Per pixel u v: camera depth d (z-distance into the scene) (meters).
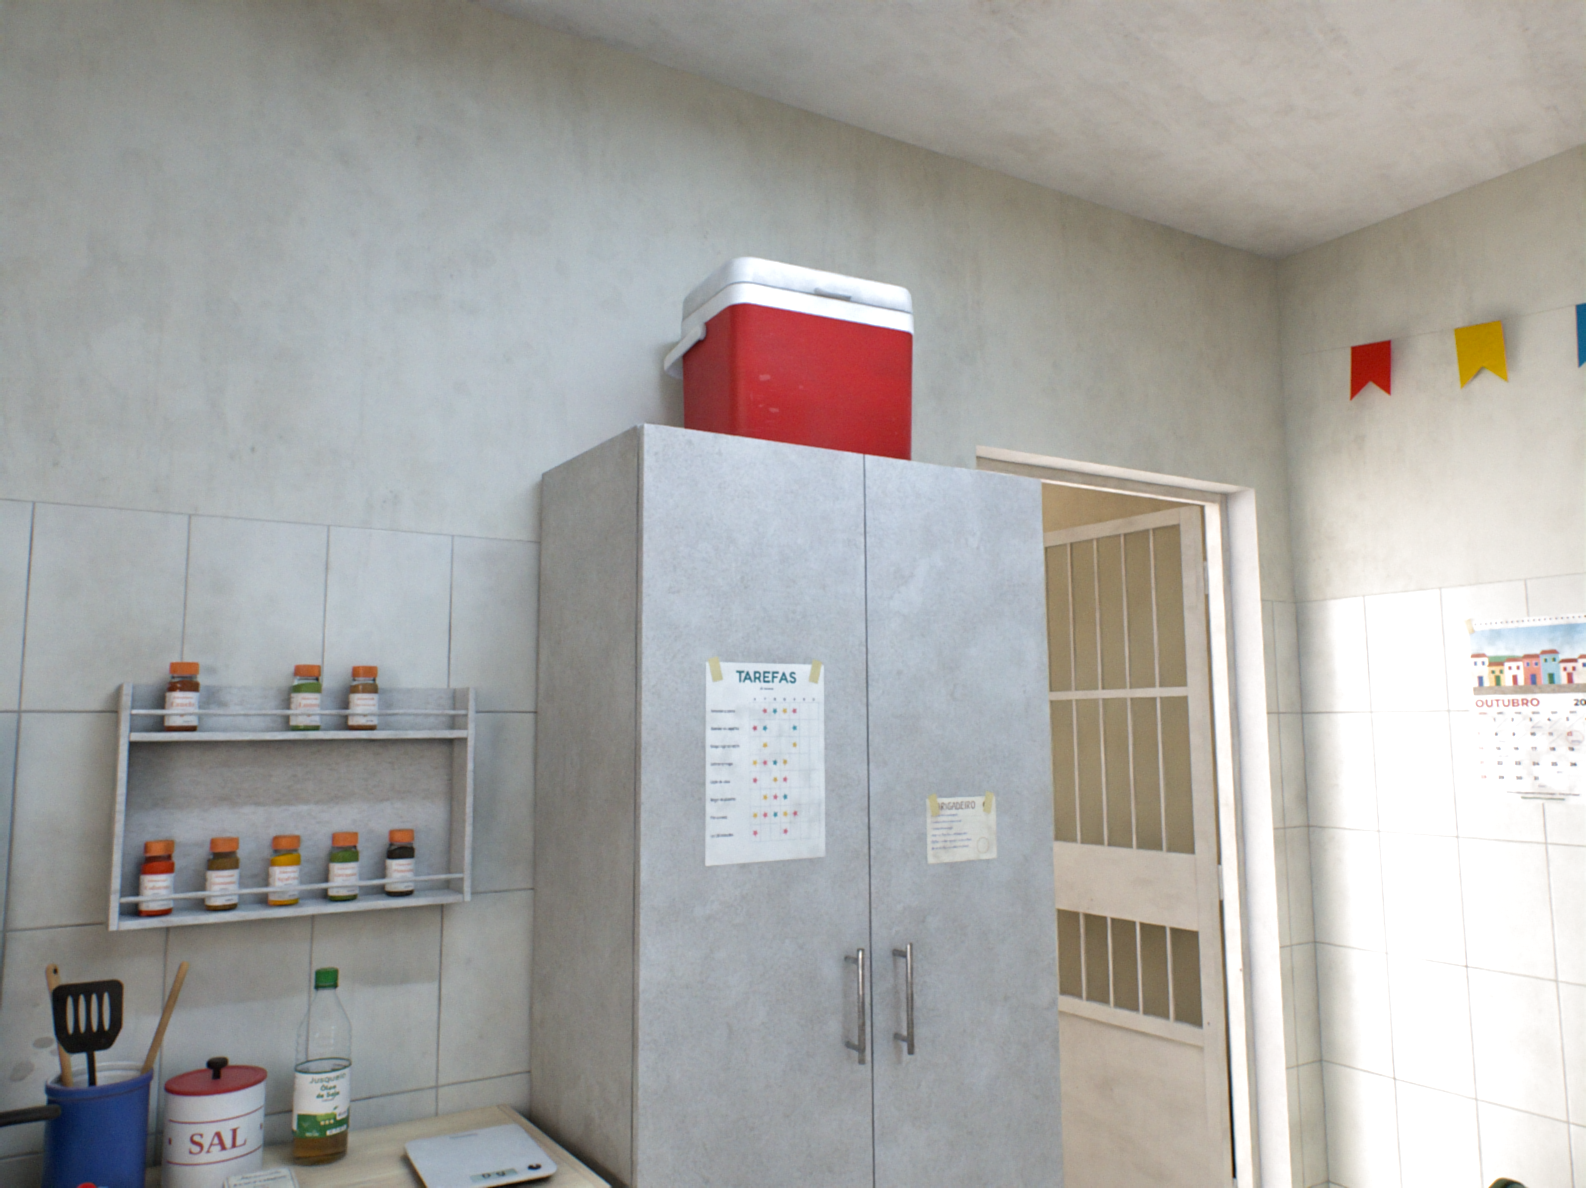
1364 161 2.778
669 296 2.304
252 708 1.828
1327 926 3.119
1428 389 2.972
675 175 2.339
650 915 1.683
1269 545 3.219
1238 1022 3.120
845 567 1.927
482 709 2.025
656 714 1.721
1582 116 2.579
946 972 1.951
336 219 1.979
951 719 2.012
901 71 2.382
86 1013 1.485
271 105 1.942
